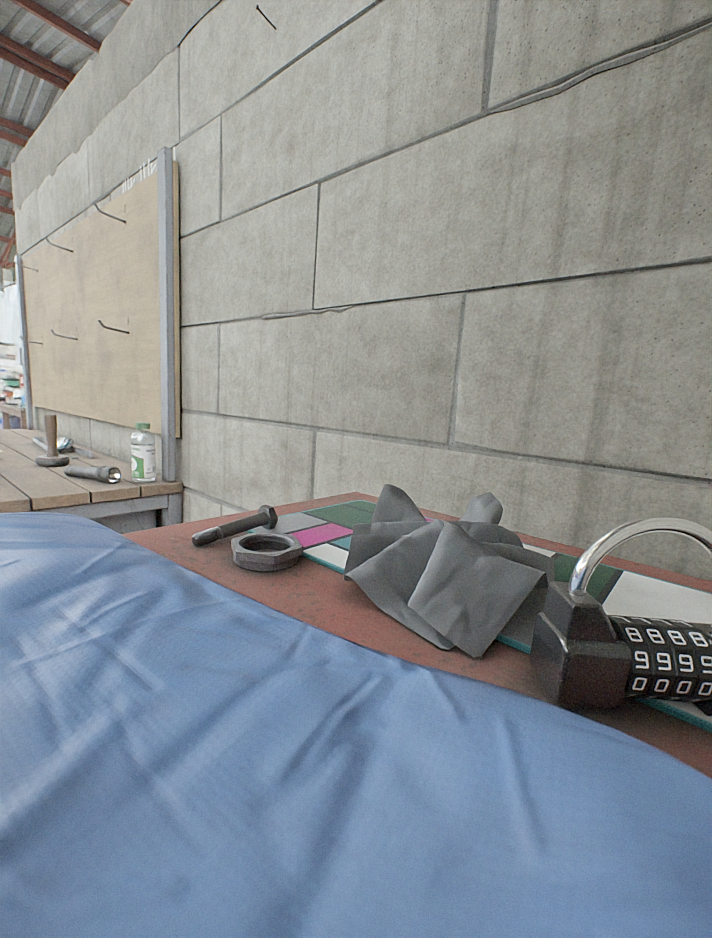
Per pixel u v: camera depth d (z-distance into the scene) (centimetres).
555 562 35.9
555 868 8.1
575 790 9.8
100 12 372.6
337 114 67.9
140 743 12.6
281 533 35.0
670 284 42.4
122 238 120.1
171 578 23.5
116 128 120.6
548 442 51.4
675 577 35.1
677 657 17.7
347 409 72.5
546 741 11.6
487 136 52.7
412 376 63.2
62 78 503.0
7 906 8.4
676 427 43.1
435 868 8.9
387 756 12.1
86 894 8.7
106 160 127.0
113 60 117.6
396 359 64.9
